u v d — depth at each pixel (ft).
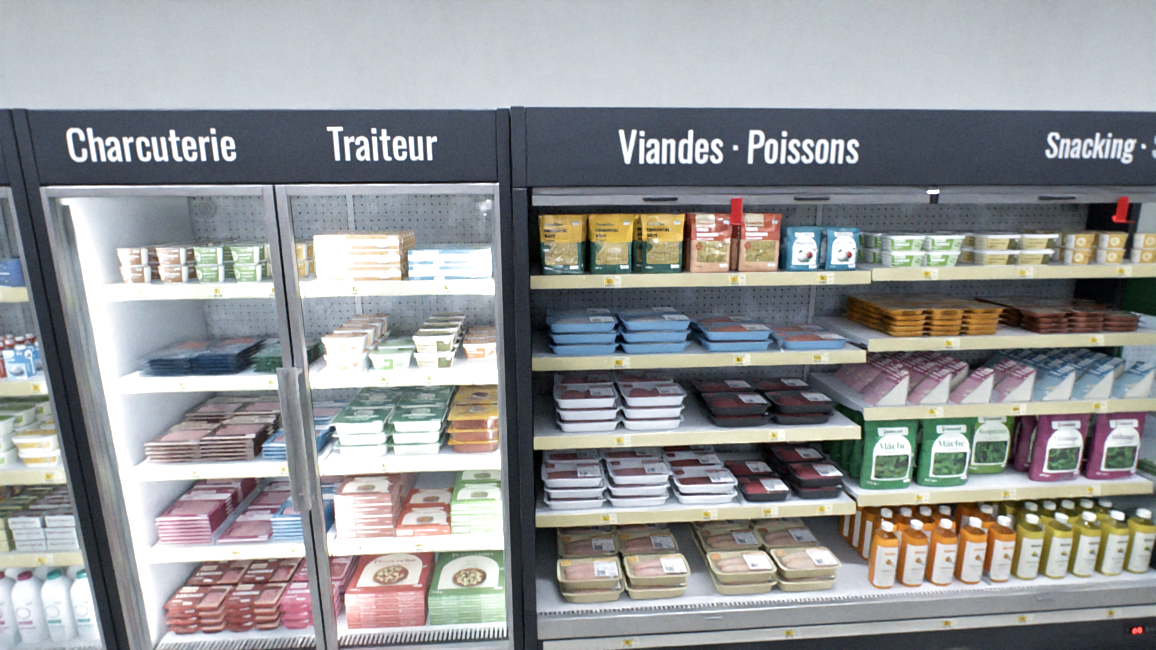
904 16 7.915
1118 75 8.279
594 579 6.926
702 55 7.851
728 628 6.623
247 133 5.245
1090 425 7.668
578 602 6.966
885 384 7.230
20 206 5.240
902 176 5.591
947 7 7.927
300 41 7.487
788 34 7.866
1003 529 7.123
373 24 7.502
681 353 6.892
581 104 7.881
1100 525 7.386
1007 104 8.262
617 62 7.798
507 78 7.749
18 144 5.131
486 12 7.561
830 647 6.789
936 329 7.059
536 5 7.583
